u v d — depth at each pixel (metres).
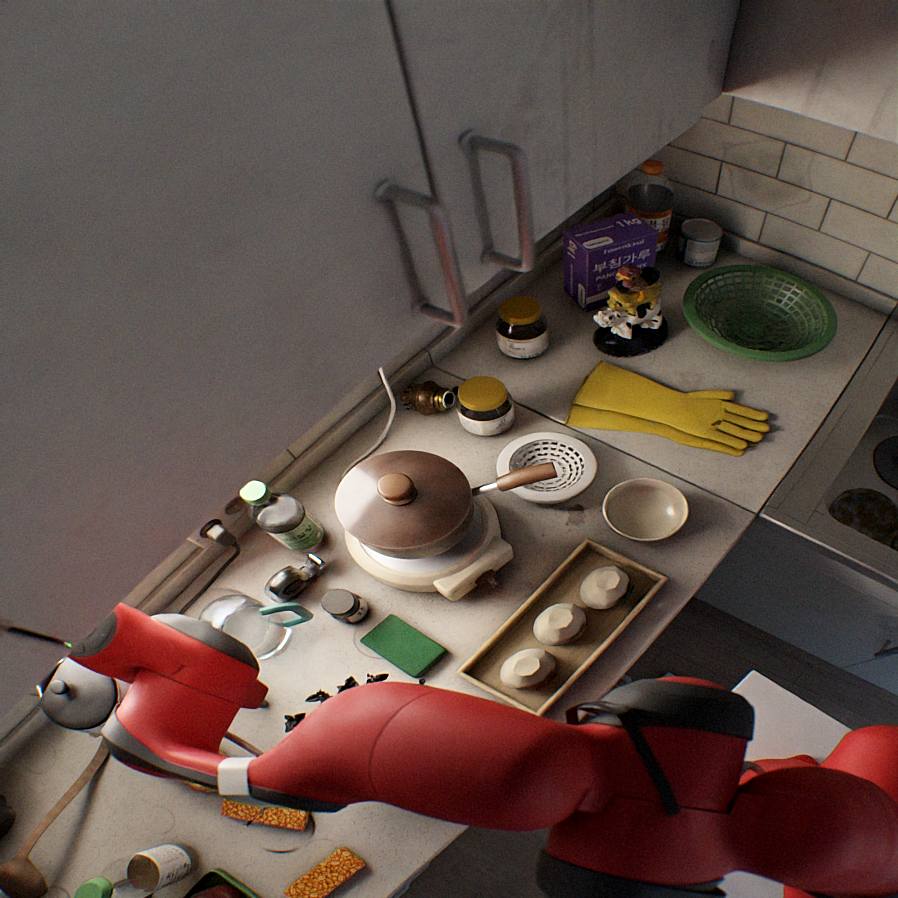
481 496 1.033
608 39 0.427
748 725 0.432
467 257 0.497
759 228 1.240
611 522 1.044
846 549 1.001
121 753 0.529
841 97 0.617
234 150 0.281
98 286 0.277
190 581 1.072
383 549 0.898
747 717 0.434
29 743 0.950
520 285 1.298
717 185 1.199
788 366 1.181
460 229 0.466
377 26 0.282
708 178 1.195
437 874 1.486
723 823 0.393
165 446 0.380
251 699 0.747
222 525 0.986
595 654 0.938
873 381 1.152
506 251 0.533
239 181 0.297
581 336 1.253
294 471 1.117
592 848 0.383
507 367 1.232
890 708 1.579
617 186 1.357
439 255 0.408
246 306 0.361
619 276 1.055
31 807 0.895
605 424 1.150
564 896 0.373
